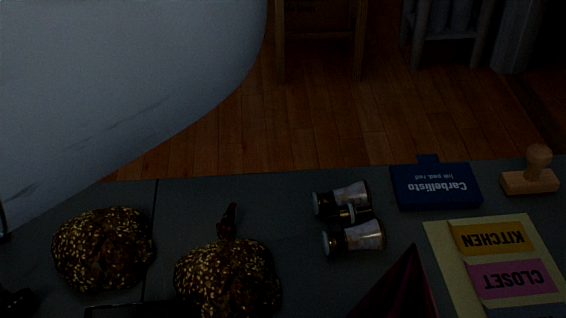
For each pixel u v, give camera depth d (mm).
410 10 2302
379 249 640
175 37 120
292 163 1898
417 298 480
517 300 598
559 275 620
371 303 509
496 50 2217
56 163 114
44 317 603
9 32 98
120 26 111
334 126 2034
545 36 2409
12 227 123
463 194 693
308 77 2265
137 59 115
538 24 2106
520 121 2024
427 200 687
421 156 745
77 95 109
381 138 1978
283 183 741
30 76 102
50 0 102
